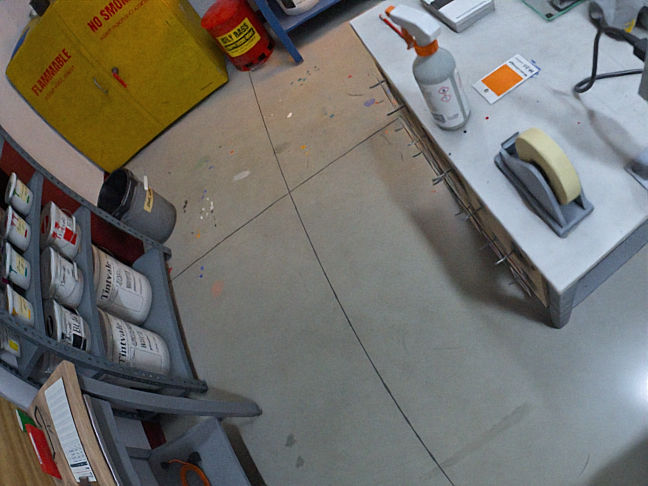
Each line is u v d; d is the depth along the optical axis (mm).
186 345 1242
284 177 1693
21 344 388
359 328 1310
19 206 621
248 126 1886
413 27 503
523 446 1066
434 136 671
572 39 773
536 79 723
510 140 603
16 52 898
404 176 1656
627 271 1371
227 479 801
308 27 2292
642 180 593
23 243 574
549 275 529
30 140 1034
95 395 457
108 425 429
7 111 849
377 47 807
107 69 1440
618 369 1185
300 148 1778
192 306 1345
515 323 1301
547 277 529
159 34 1589
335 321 1325
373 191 1626
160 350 1084
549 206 536
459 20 788
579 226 565
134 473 388
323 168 1706
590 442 1058
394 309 1347
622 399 1128
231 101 2005
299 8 2026
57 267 709
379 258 1460
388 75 759
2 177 659
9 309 349
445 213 1551
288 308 1353
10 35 925
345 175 1678
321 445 1061
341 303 1364
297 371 1214
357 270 1436
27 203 664
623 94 690
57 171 1222
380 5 888
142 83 1650
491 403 1152
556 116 674
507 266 1418
